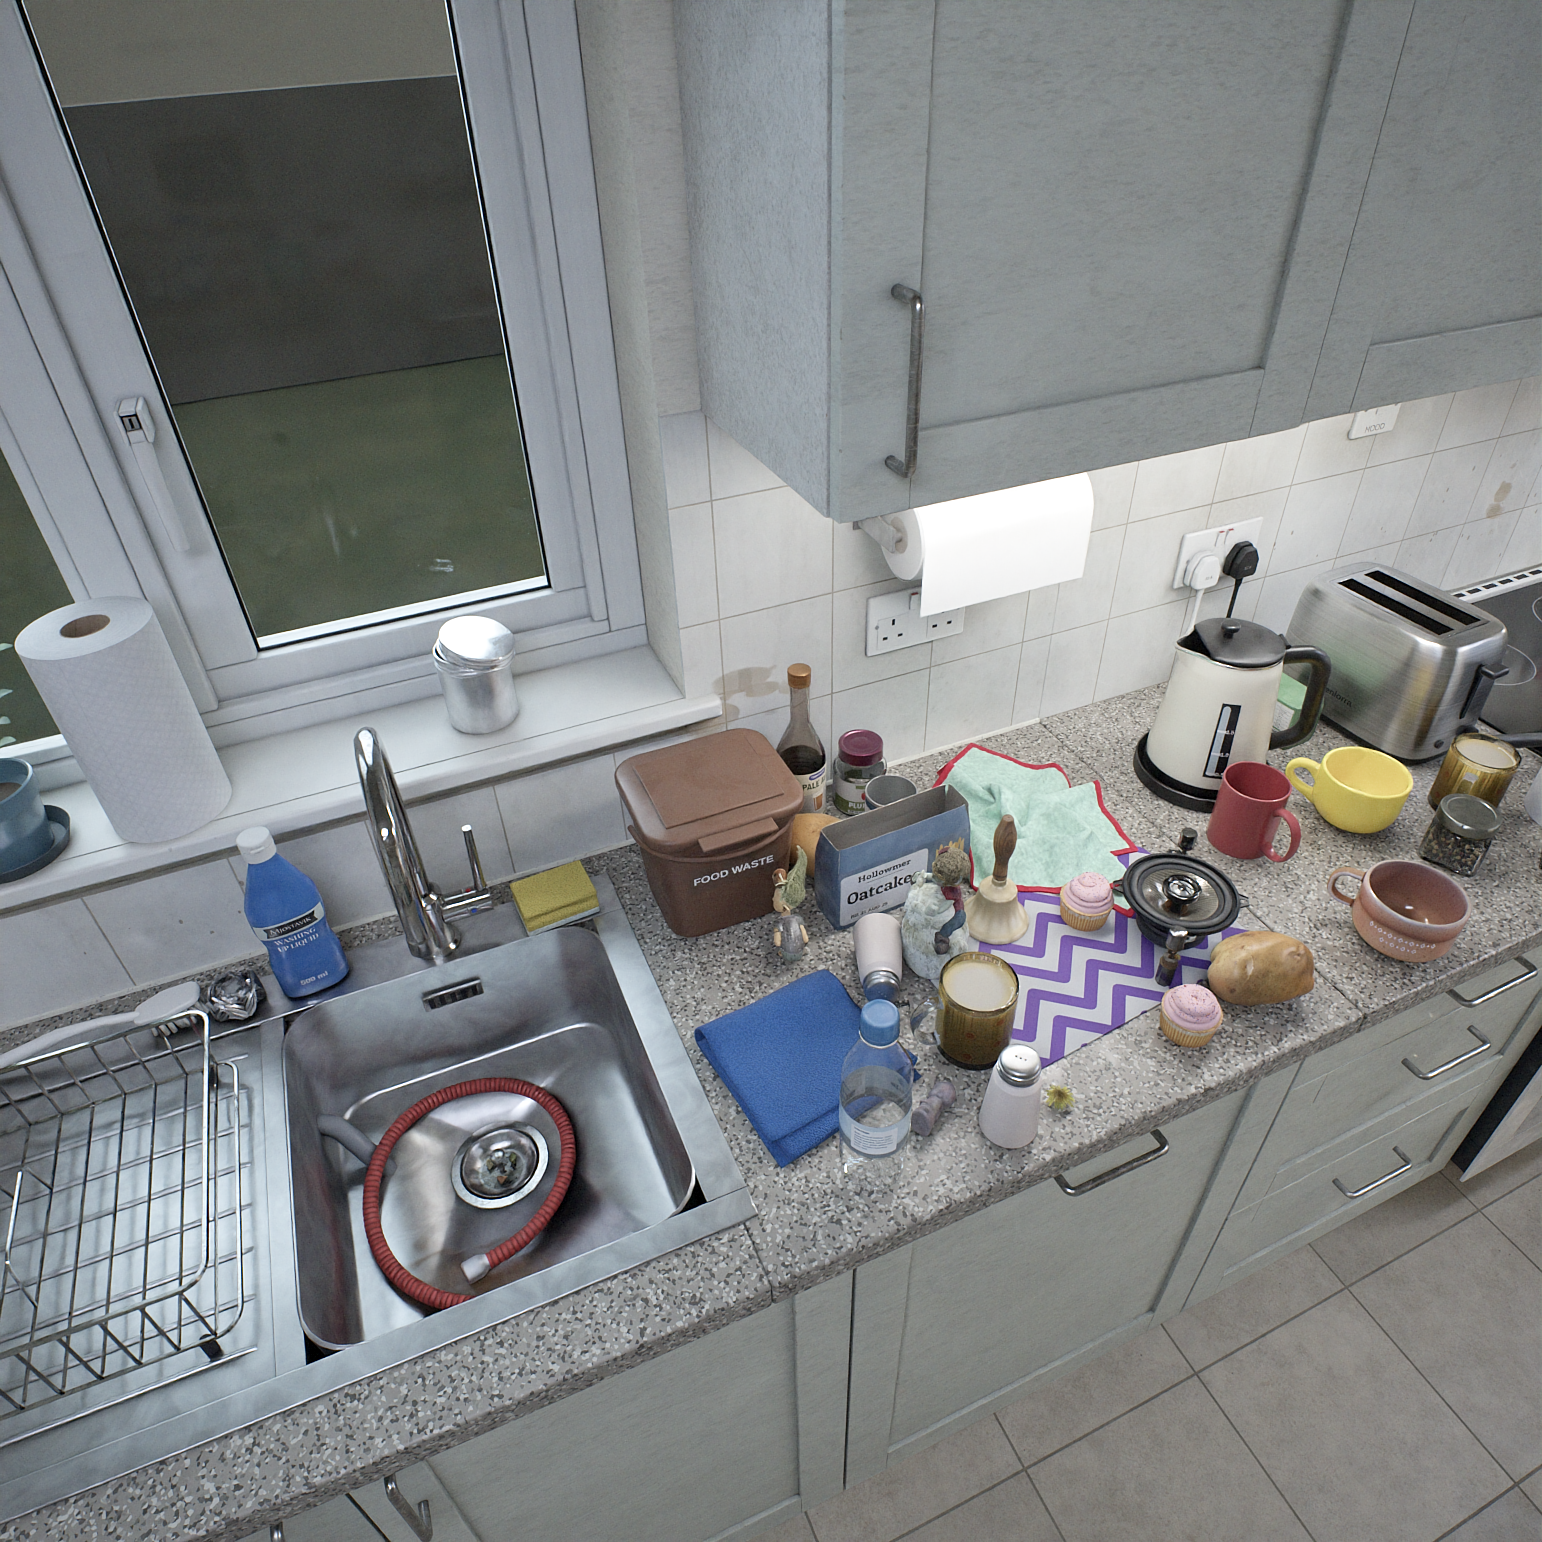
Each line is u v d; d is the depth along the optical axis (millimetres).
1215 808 1293
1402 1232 1794
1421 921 1179
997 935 1184
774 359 849
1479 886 1236
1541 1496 1465
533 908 1205
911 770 1455
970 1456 1544
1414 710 1375
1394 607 1427
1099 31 691
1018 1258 1205
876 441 794
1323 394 969
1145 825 1346
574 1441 1008
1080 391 853
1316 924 1197
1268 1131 1296
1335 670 1464
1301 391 944
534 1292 881
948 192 713
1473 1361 1619
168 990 1119
